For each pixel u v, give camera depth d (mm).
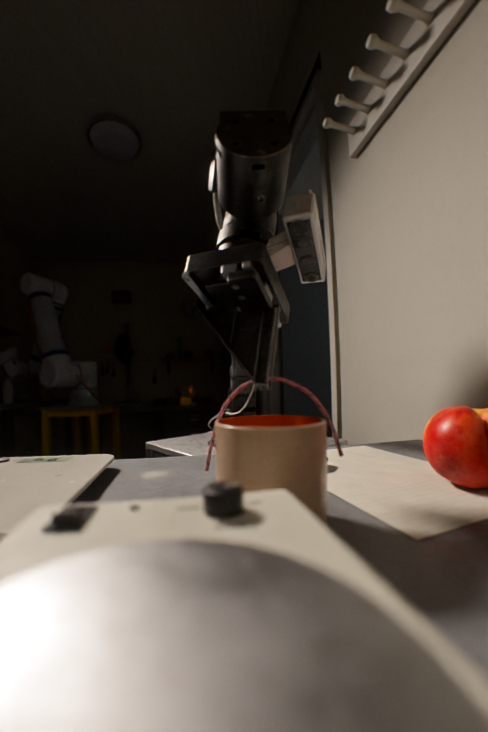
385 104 536
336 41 718
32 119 1361
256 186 219
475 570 141
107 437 3122
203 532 105
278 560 80
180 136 1544
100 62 1118
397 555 161
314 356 1649
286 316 290
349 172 711
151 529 107
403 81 483
